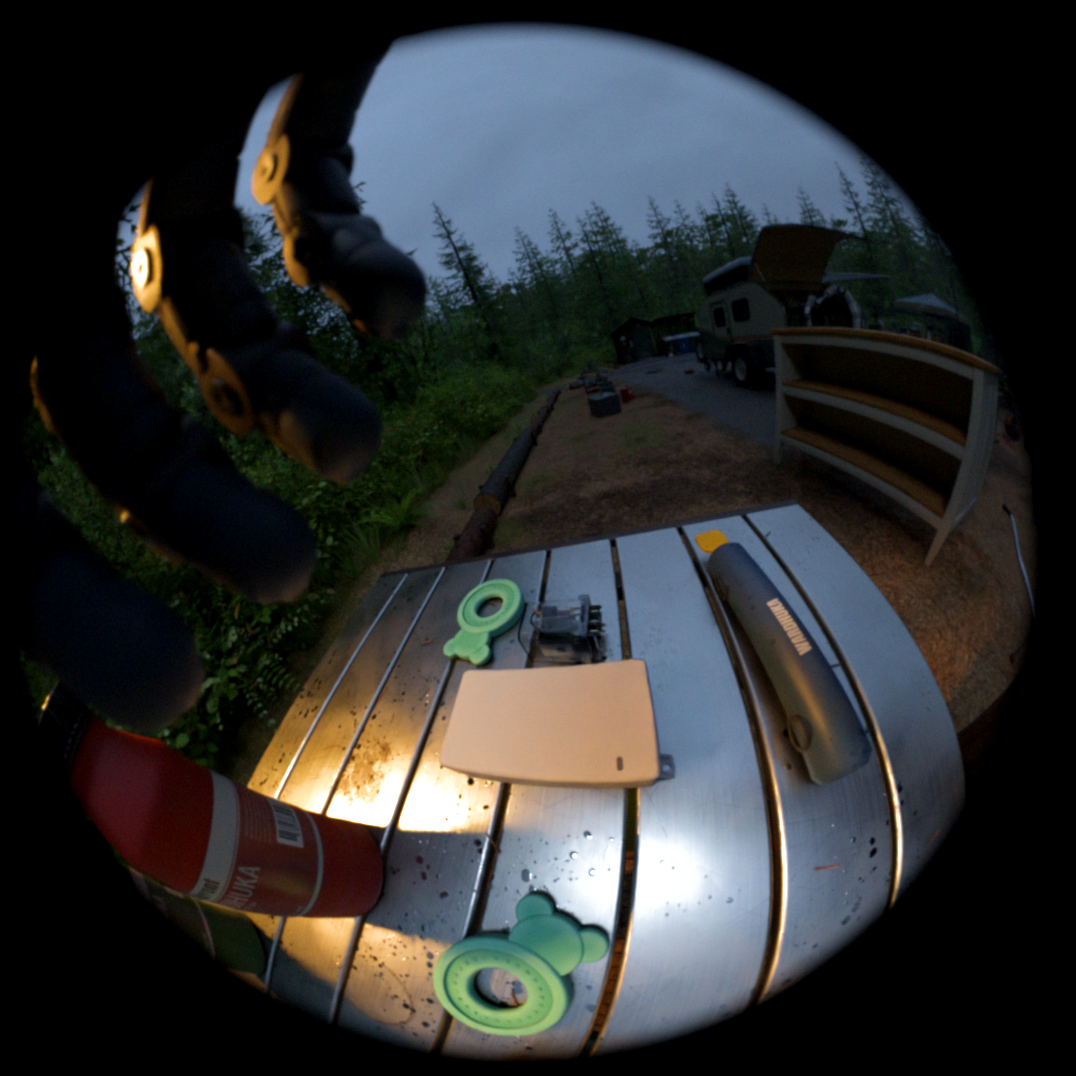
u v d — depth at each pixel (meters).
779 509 0.215
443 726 0.174
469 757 0.116
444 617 0.277
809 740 0.068
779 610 0.117
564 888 0.073
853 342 0.512
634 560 0.246
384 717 0.193
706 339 3.890
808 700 0.079
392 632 0.285
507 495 2.340
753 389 2.884
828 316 1.805
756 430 1.877
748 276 2.084
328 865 0.066
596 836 0.092
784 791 0.069
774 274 1.818
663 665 0.157
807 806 0.056
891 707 0.057
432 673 0.219
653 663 0.161
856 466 0.759
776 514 0.212
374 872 0.083
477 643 0.220
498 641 0.226
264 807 0.065
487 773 0.107
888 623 0.088
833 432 0.994
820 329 0.643
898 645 0.074
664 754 0.108
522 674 0.149
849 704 0.063
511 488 2.353
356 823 0.113
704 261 17.135
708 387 3.660
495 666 0.206
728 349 3.096
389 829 0.115
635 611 0.200
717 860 0.060
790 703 0.088
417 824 0.116
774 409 2.127
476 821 0.113
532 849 0.094
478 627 0.232
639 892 0.061
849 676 0.089
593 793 0.111
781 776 0.075
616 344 13.974
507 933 0.056
